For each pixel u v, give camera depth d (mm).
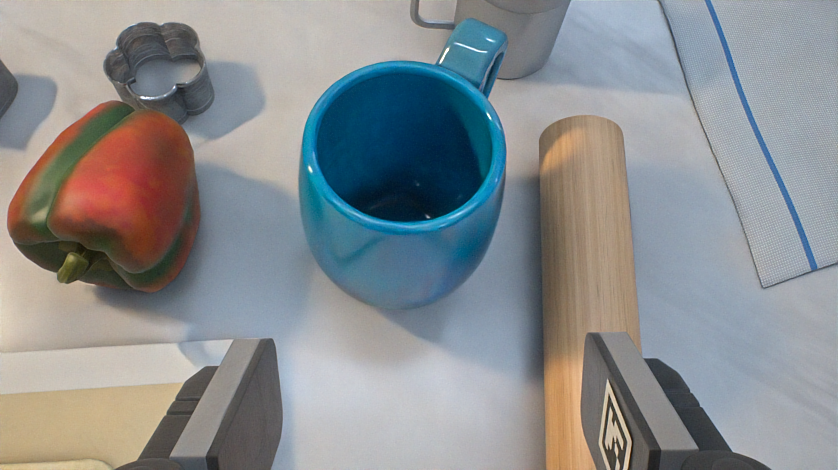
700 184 387
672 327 350
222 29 411
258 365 115
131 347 315
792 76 424
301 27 416
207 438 95
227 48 405
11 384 305
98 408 302
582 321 303
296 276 348
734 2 446
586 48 423
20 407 301
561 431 290
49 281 338
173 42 386
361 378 328
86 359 311
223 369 113
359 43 413
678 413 105
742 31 436
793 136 404
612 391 108
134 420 301
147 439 298
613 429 107
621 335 121
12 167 363
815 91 420
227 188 366
